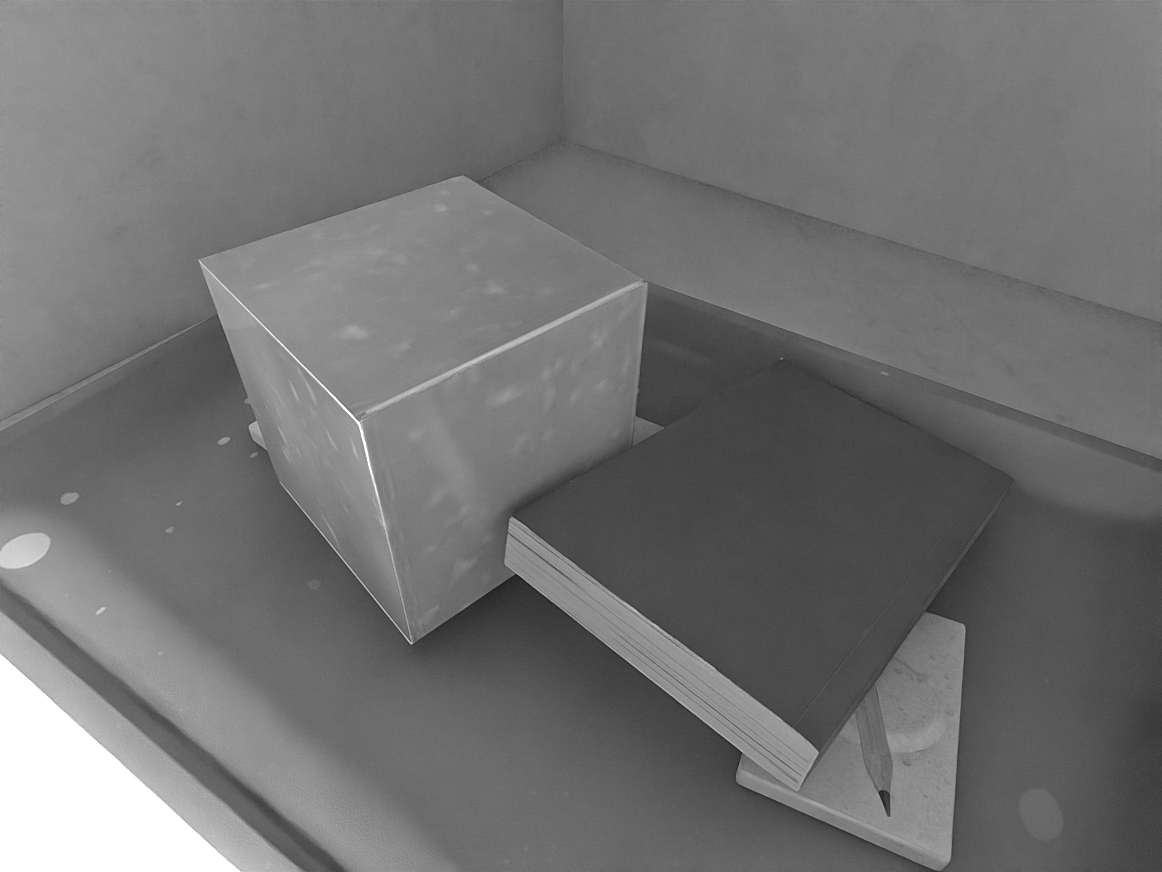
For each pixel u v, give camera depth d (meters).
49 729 0.250
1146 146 0.404
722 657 0.203
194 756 0.234
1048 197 0.443
